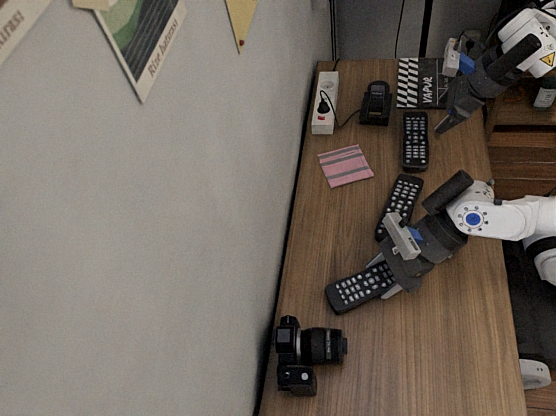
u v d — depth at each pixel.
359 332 0.895
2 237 0.256
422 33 1.691
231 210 0.667
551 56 0.816
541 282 1.525
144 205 0.413
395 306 0.914
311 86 1.408
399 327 0.888
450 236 0.790
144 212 0.414
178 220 0.487
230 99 0.642
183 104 0.487
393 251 0.885
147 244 0.422
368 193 1.091
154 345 0.444
